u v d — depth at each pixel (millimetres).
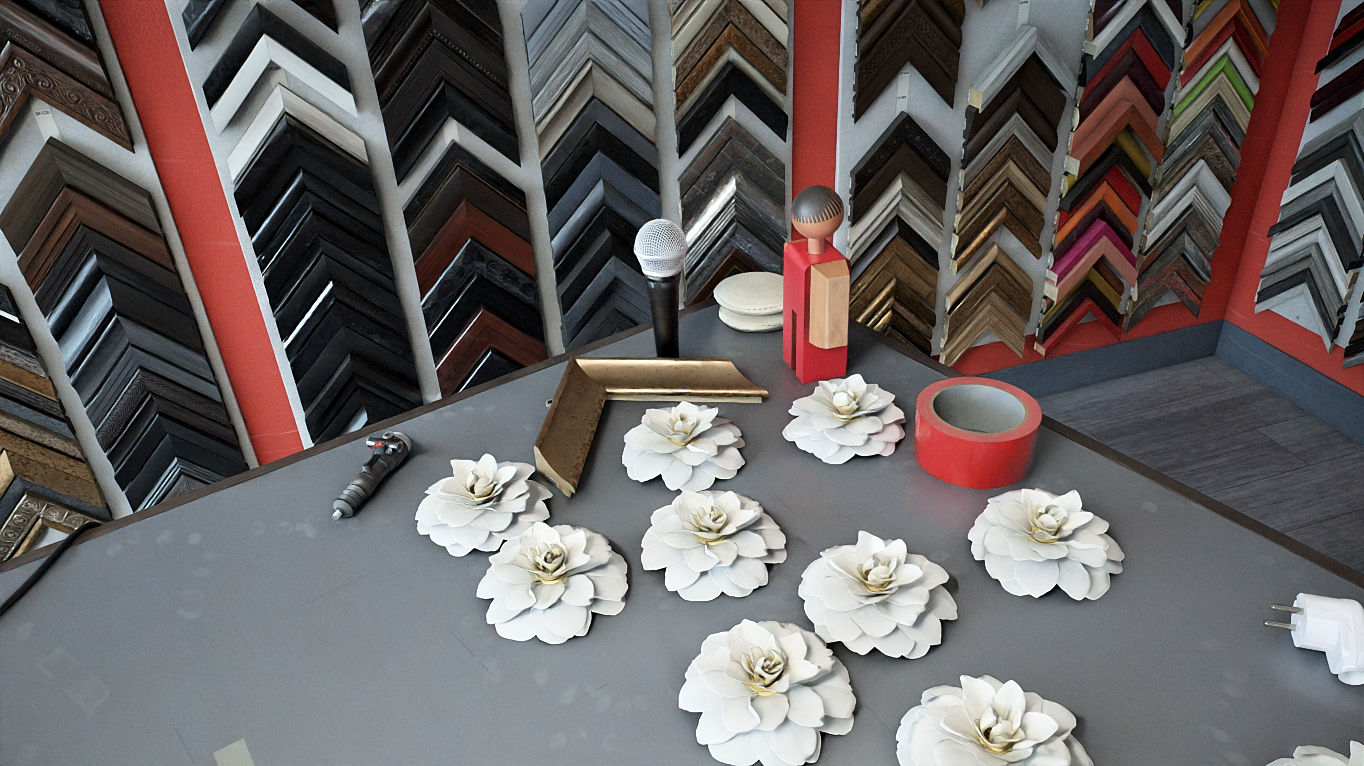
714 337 1068
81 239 1581
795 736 602
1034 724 575
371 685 671
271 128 1590
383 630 716
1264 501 2101
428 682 671
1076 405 2452
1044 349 2349
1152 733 606
